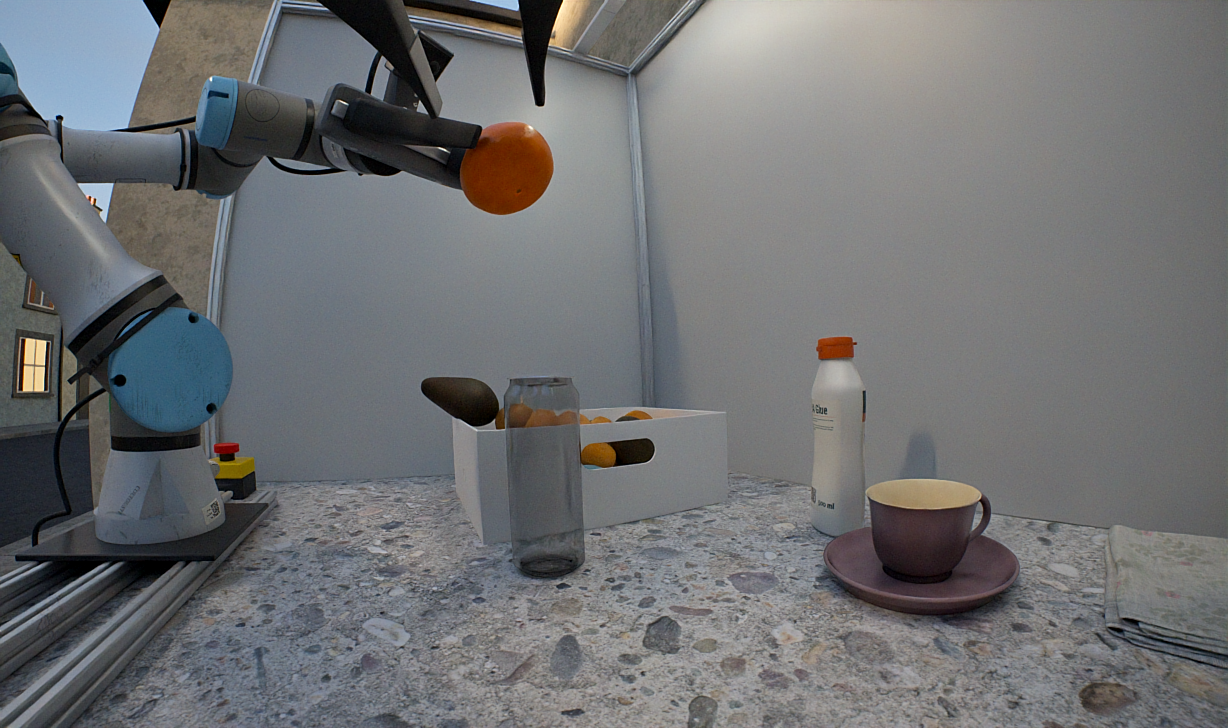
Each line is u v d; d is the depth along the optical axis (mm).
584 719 169
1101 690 111
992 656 158
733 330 741
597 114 985
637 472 498
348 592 286
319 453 668
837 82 518
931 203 420
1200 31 168
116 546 235
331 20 708
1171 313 213
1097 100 246
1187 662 104
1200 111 179
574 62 970
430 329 779
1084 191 269
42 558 191
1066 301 293
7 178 143
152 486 270
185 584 226
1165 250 214
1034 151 307
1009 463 340
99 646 133
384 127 237
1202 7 163
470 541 425
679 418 528
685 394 862
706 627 250
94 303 187
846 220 531
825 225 563
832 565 290
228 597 243
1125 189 237
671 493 515
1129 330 243
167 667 154
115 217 1209
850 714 149
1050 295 307
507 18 2036
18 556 182
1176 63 186
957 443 395
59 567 201
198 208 1385
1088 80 249
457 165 319
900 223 459
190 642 180
